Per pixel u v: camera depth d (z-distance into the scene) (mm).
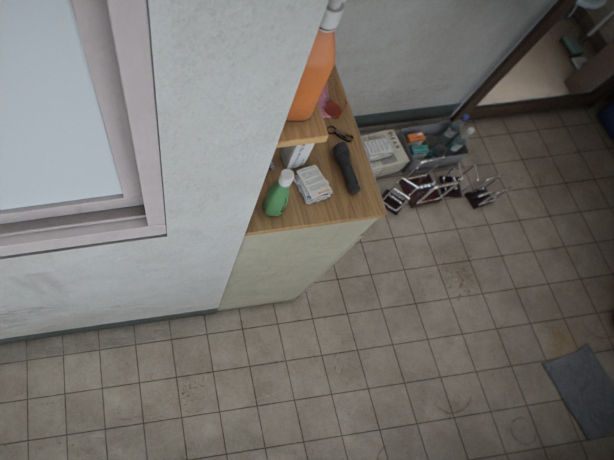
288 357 1747
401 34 1593
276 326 1793
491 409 1666
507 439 1627
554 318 1789
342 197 1029
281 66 503
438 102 2033
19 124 623
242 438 1642
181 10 413
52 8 458
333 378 1716
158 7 406
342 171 1040
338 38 1569
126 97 517
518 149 2085
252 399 1692
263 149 667
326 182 1030
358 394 1693
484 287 1841
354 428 1649
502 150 2084
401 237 1928
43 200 840
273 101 561
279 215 1014
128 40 439
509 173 2038
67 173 762
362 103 1958
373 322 1793
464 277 1858
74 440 1647
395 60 1720
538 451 1611
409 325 1787
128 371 1736
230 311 1818
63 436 1652
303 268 1378
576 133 2114
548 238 1917
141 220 888
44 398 1703
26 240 875
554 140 2101
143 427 1660
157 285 1294
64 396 1705
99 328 1766
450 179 2008
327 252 1252
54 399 1701
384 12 1485
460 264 1879
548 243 1909
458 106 2087
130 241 940
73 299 1306
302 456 1617
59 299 1284
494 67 1846
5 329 1547
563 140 2101
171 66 479
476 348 1750
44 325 1575
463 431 1640
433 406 1673
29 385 1721
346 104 1081
